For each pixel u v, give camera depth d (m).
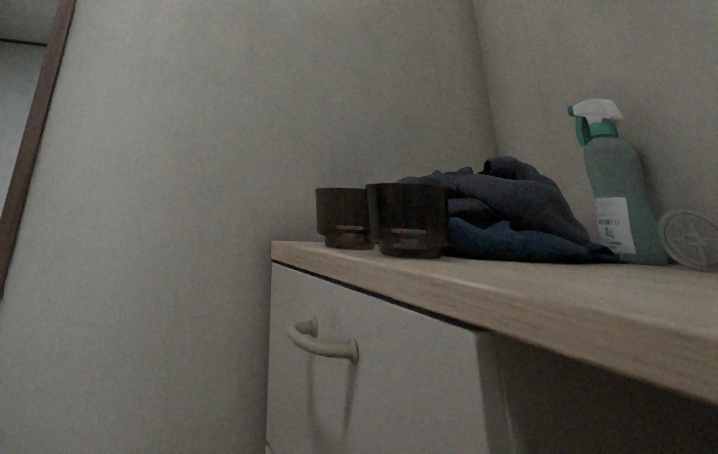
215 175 0.725
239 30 0.842
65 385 0.570
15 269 0.601
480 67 0.983
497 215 0.542
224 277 0.672
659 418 0.307
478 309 0.289
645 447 0.296
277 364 0.602
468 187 0.554
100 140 0.695
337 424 0.434
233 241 0.695
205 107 0.765
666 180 0.618
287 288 0.611
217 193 0.716
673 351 0.188
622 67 0.699
